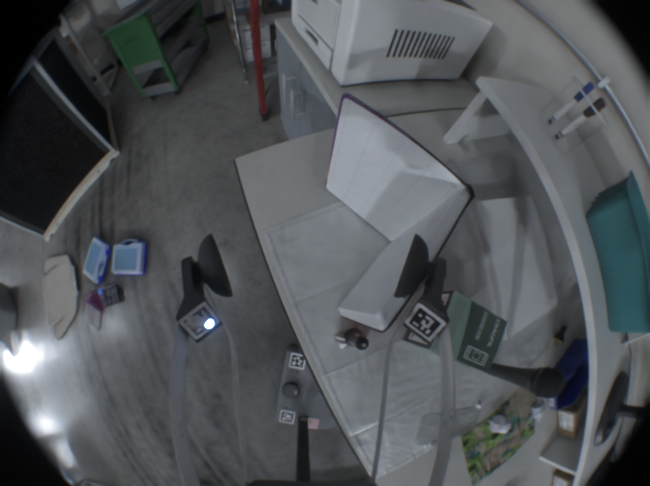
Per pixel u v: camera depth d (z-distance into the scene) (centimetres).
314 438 90.9
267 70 100.4
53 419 51.3
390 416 32.2
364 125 21.8
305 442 60.3
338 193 38.3
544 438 31.7
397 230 34.5
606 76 15.3
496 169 46.9
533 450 30.7
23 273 76.4
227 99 129.9
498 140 49.9
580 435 24.2
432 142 45.9
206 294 102.3
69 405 63.9
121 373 83.6
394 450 30.6
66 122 60.8
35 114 36.1
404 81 53.0
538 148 25.8
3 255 68.8
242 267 107.4
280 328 103.0
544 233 44.9
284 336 102.3
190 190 113.0
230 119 126.0
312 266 36.9
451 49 41.1
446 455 6.1
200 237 108.1
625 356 20.1
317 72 50.3
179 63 128.4
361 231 39.1
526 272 39.4
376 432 31.4
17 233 80.5
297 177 40.3
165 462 72.5
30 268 80.0
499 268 38.7
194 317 10.3
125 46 69.1
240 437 6.7
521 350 37.2
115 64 125.7
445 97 53.7
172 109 124.8
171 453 75.7
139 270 95.1
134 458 67.4
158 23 69.3
